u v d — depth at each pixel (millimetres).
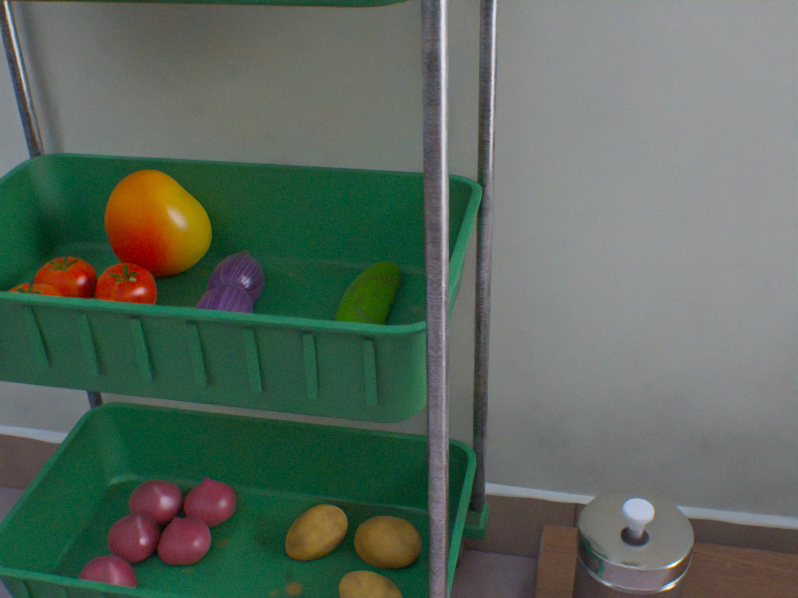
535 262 950
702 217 890
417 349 691
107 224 893
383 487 1097
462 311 997
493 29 810
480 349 981
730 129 842
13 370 782
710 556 1039
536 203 917
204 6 879
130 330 725
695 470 1044
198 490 1074
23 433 1219
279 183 925
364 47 870
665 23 806
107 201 972
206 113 936
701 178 871
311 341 691
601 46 827
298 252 952
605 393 1014
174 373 746
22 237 936
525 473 1094
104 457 1138
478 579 1125
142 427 1132
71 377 773
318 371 713
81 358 756
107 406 1126
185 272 944
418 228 915
